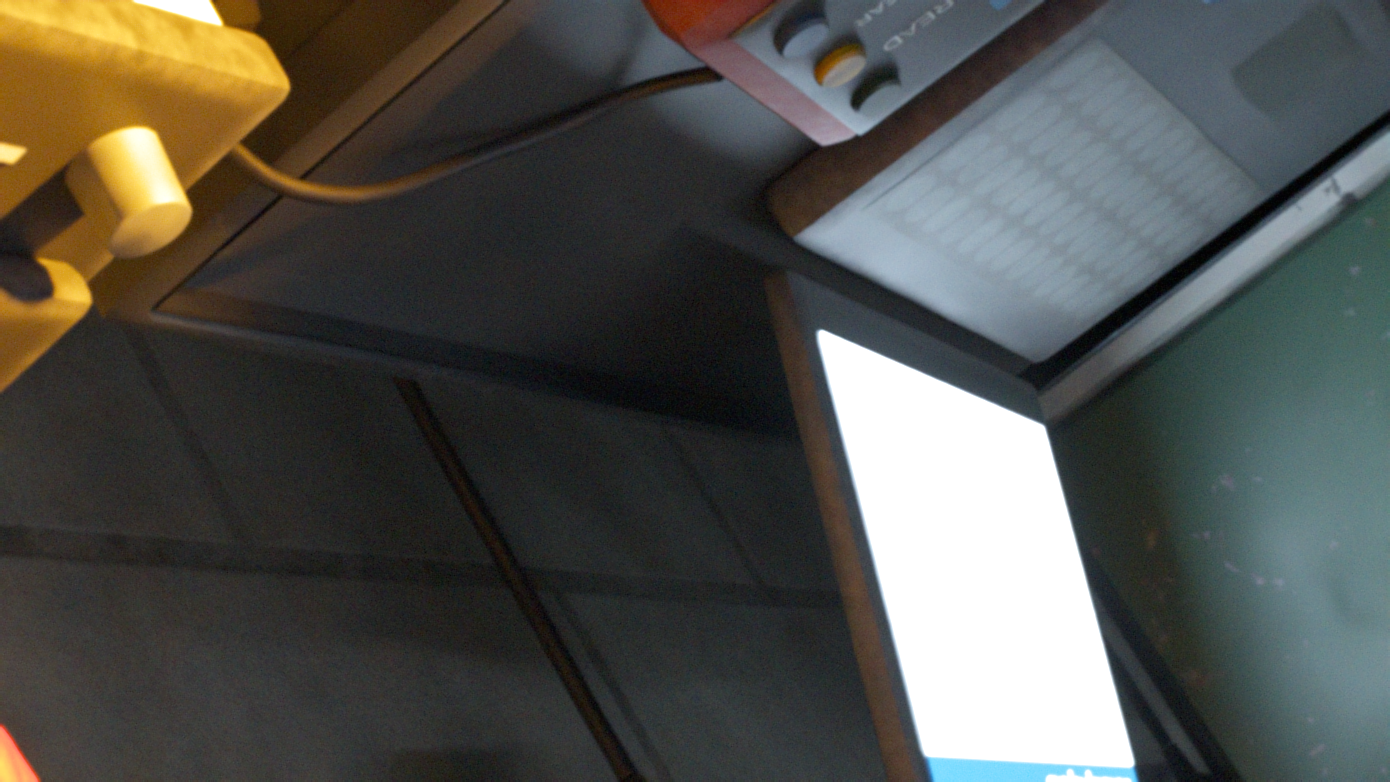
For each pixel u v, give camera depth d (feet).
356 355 2.969
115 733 3.051
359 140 2.696
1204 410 4.537
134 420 3.508
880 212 3.309
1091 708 3.864
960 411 3.715
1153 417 4.572
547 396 3.332
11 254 1.843
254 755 3.248
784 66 2.733
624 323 3.414
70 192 1.817
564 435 4.581
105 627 3.165
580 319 3.334
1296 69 3.637
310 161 2.565
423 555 3.913
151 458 3.483
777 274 3.256
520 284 3.164
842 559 3.180
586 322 3.351
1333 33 3.596
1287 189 4.199
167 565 3.356
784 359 3.241
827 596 5.082
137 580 3.282
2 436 3.239
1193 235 3.996
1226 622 4.490
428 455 4.127
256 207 2.584
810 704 4.697
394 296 3.022
